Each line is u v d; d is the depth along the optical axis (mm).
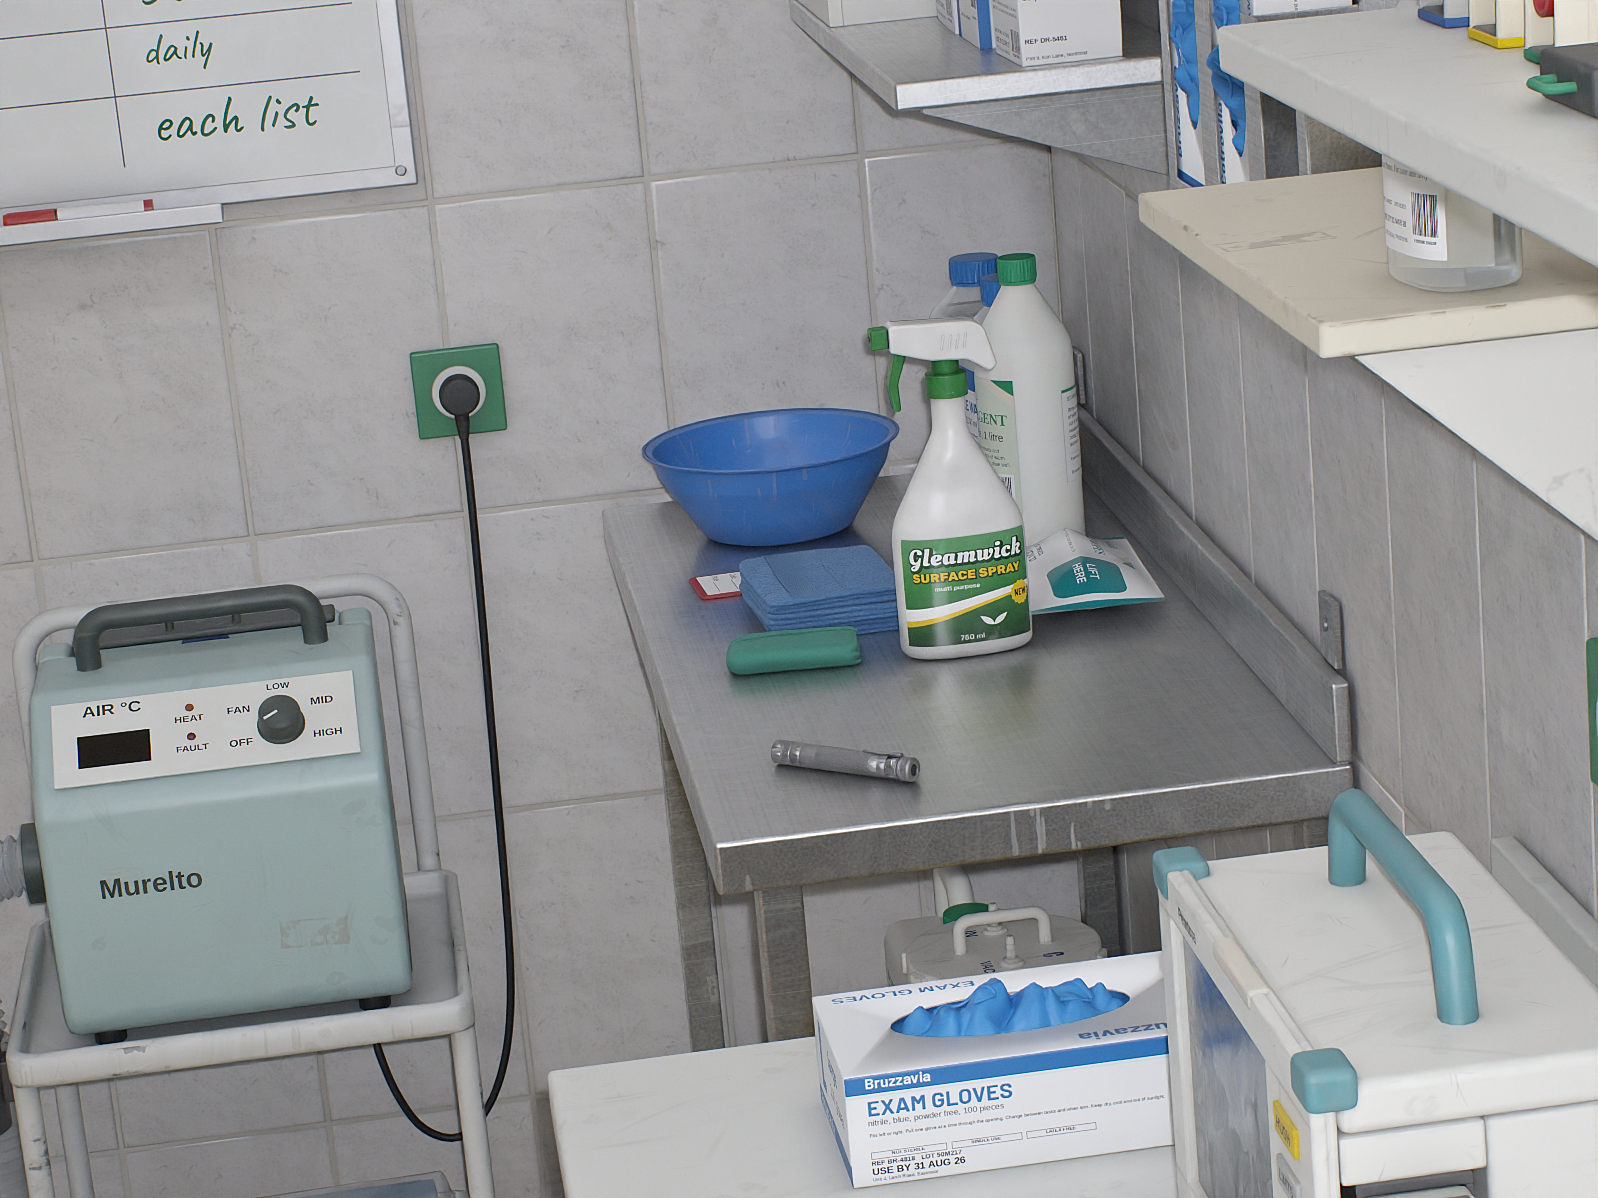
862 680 2983
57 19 3443
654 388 3617
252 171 3499
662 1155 2134
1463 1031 1651
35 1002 3413
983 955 3328
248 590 3363
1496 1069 1615
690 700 2972
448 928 3511
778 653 3014
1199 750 2742
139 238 3520
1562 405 1958
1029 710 2870
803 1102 2188
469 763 3688
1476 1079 1613
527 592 3652
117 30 3452
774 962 2698
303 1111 3757
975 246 3621
